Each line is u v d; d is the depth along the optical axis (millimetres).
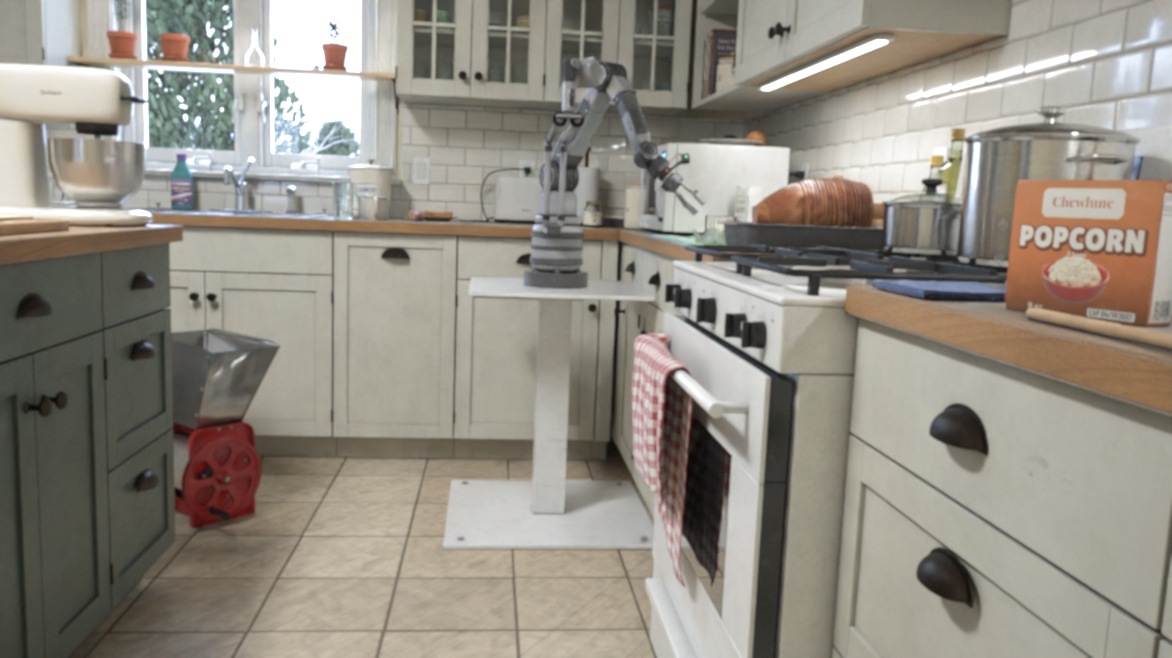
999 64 2027
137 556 2166
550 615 2300
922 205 1754
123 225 2091
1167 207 847
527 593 2423
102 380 1925
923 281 1182
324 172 4027
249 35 3922
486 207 4031
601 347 3555
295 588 2399
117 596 2033
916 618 1078
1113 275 880
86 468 1877
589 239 3465
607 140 4042
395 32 3884
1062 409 801
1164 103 1524
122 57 3675
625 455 3316
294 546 2684
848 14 2037
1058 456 805
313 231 3395
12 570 1593
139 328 2121
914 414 1079
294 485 3240
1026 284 958
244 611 2254
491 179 4017
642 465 1793
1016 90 1958
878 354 1183
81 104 2061
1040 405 833
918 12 1971
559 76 3667
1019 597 858
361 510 3008
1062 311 926
